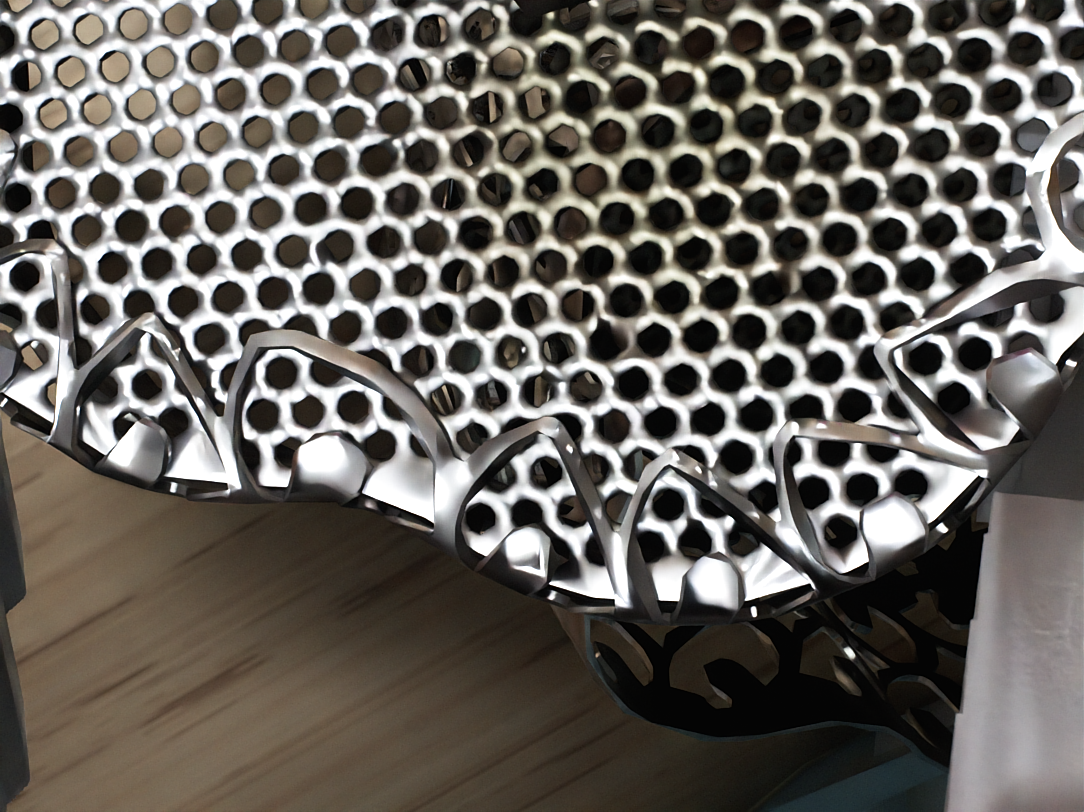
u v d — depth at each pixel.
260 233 0.095
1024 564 0.075
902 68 0.090
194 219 0.095
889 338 0.090
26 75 0.114
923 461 0.091
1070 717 0.070
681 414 0.092
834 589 0.091
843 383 0.091
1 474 0.114
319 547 0.158
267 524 0.155
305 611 0.161
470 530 0.094
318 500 0.095
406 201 0.142
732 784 0.187
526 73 0.093
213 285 0.095
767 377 0.162
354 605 0.162
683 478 0.092
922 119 0.090
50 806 0.164
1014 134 0.089
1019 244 0.090
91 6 0.095
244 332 0.146
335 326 0.148
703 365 0.092
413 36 0.093
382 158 0.141
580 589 0.093
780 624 0.139
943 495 0.091
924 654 0.150
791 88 0.091
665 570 0.093
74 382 0.096
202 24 0.095
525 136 0.112
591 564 0.093
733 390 0.092
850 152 0.091
